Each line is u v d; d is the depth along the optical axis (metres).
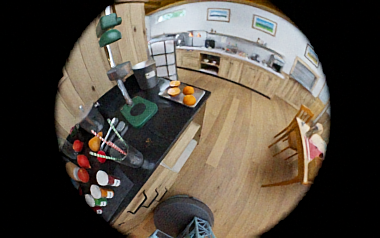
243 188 0.810
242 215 0.541
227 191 0.814
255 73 1.827
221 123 1.498
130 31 0.357
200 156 1.141
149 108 0.427
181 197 0.646
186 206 0.530
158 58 1.226
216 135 1.351
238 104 1.827
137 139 0.338
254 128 1.424
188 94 0.518
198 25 2.020
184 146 0.712
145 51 0.580
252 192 0.745
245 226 0.394
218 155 1.146
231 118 1.571
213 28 1.922
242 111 1.694
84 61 0.194
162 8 1.591
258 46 1.649
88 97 0.320
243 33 1.618
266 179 0.823
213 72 2.592
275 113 1.691
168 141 0.342
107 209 0.100
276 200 0.530
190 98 0.456
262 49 1.637
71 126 0.215
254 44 1.678
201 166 1.052
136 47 0.488
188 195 0.745
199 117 0.776
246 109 1.736
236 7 1.046
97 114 0.317
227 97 1.967
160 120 0.408
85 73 0.239
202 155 1.151
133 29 0.364
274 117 1.604
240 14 1.185
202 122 0.804
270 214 0.394
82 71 0.212
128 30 0.339
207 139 1.308
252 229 0.313
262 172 0.909
